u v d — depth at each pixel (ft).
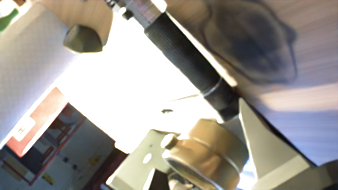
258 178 0.255
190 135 0.968
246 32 0.541
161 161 1.509
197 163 0.865
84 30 1.011
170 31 0.623
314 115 0.609
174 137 0.944
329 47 0.435
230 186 0.883
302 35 0.456
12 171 8.441
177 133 1.451
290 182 0.166
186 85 0.917
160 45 0.637
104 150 18.311
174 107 1.081
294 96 0.605
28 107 1.171
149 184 0.505
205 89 0.675
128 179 1.514
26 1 1.281
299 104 0.616
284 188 0.167
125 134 2.619
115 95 1.630
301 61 0.507
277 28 0.482
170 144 0.930
